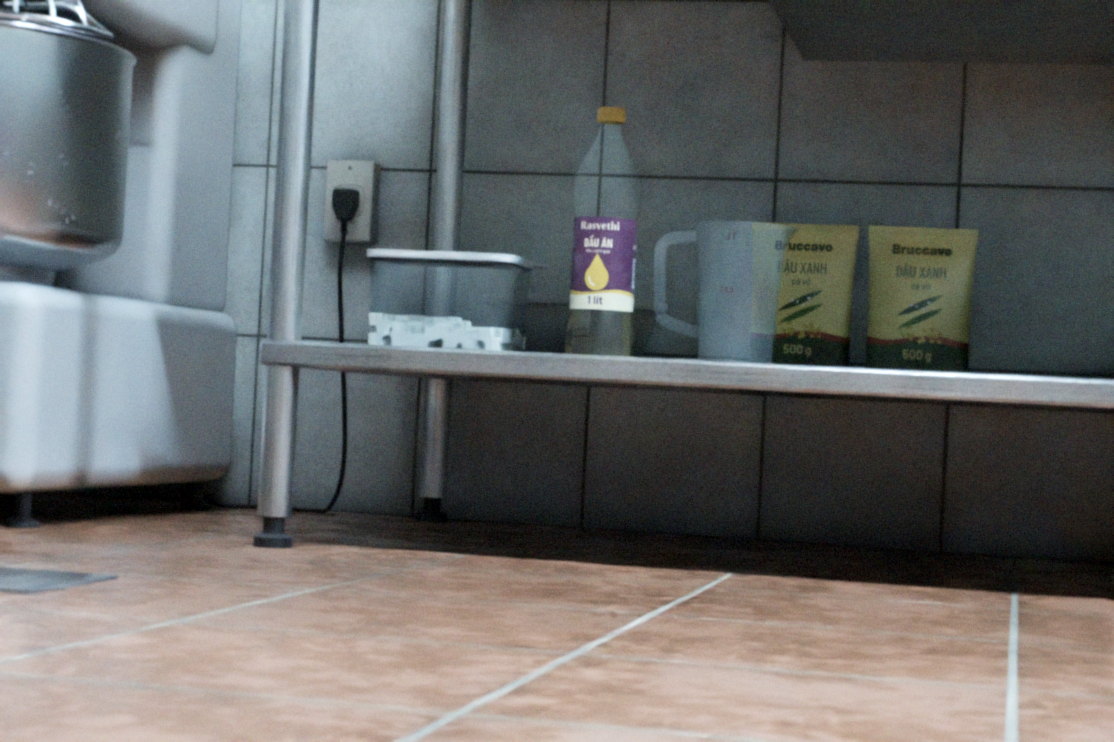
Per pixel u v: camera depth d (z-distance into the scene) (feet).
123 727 3.307
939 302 8.113
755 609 5.858
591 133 9.293
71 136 7.478
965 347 8.125
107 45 7.620
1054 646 5.289
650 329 8.431
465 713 3.643
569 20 9.328
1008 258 8.865
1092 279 8.784
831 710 3.921
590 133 9.294
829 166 9.048
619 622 5.312
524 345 7.842
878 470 8.968
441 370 7.033
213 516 8.710
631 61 9.259
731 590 6.440
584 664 4.417
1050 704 4.172
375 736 3.348
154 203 8.589
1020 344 8.845
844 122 9.038
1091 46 8.102
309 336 9.572
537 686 4.037
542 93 9.348
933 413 8.921
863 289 9.002
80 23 8.060
